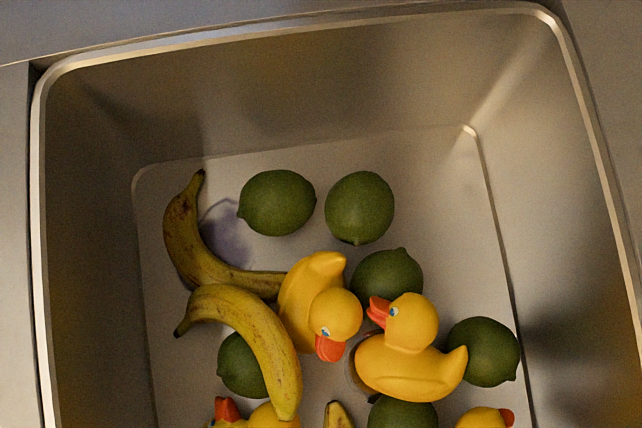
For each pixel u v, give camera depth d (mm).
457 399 511
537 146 436
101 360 393
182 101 437
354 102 491
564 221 408
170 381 510
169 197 552
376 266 485
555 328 444
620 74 363
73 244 376
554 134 404
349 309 443
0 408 301
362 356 459
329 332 443
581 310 395
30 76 357
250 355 458
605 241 351
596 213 359
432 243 547
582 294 392
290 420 438
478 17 377
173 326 522
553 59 384
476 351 463
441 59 433
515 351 464
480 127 555
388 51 410
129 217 531
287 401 430
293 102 473
